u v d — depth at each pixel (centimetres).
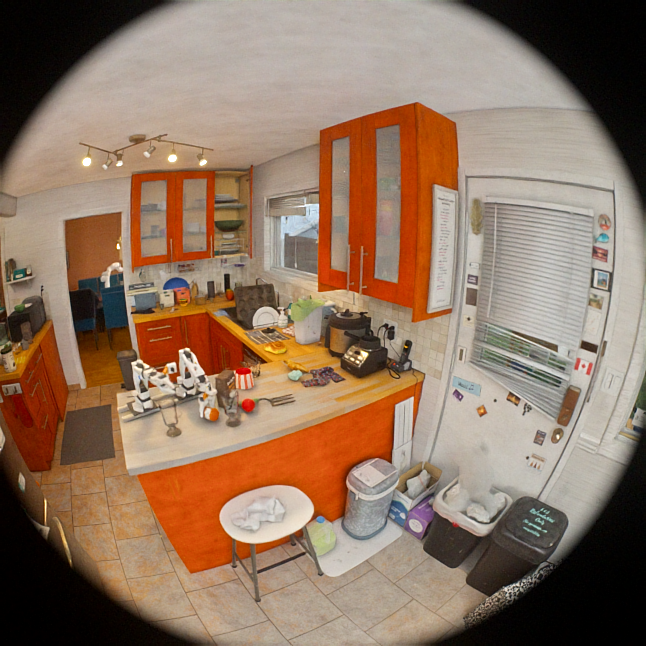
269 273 330.5
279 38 73.3
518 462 129.4
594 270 90.2
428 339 177.3
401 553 144.3
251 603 109.0
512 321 128.7
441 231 139.2
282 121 172.9
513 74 70.4
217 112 146.0
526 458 124.7
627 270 75.0
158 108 122.8
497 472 140.8
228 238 361.4
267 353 211.5
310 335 228.4
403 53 79.2
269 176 306.8
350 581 127.0
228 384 143.1
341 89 121.0
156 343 300.1
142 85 91.0
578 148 81.1
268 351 214.9
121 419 125.0
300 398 156.9
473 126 125.0
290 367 185.2
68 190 250.1
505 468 136.3
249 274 376.9
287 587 122.7
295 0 50.3
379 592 117.1
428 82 100.7
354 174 159.2
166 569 120.7
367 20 60.1
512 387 130.9
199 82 102.5
